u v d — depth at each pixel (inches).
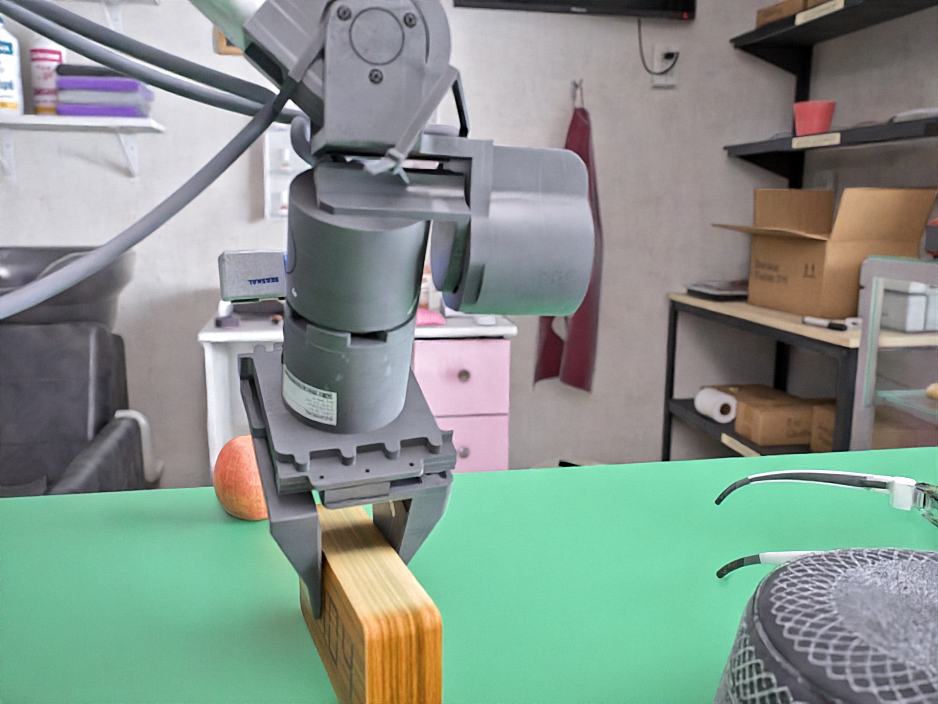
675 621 17.54
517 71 96.25
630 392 106.03
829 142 80.04
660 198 102.22
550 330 102.50
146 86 86.84
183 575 19.51
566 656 16.15
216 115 90.99
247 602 18.22
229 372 94.58
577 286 13.26
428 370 83.97
